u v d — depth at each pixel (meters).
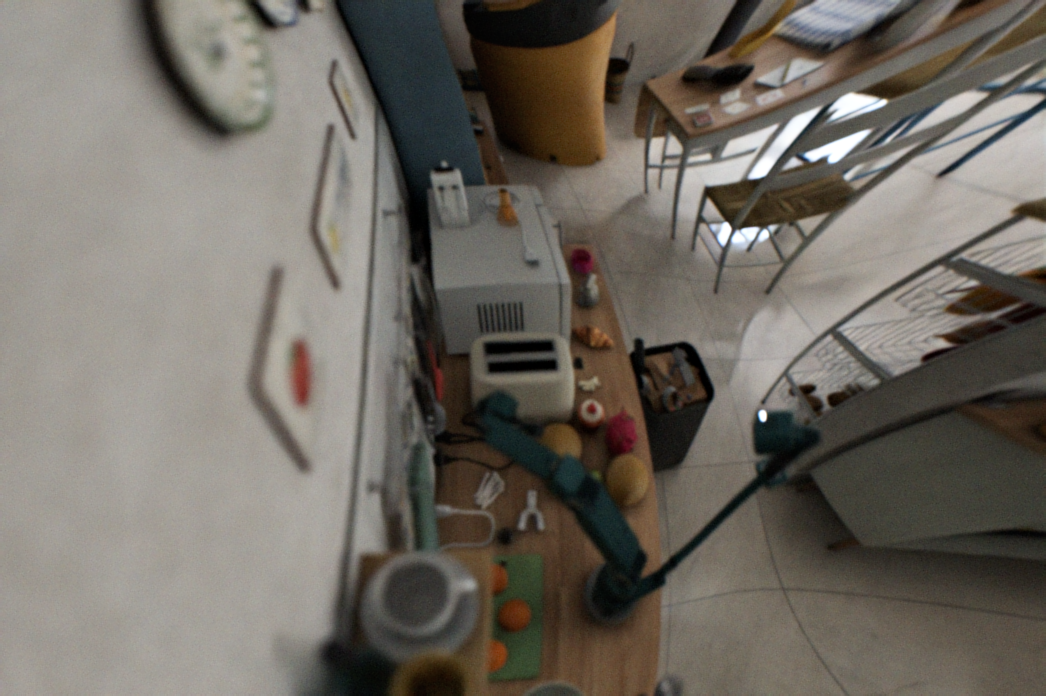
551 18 2.212
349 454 0.791
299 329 0.590
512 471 1.358
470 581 0.645
